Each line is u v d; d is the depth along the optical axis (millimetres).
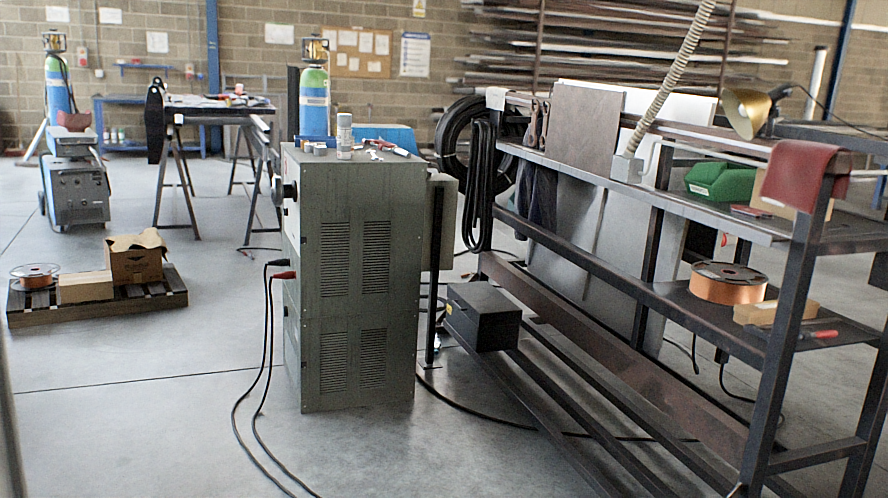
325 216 3029
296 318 3243
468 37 10874
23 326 4001
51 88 6259
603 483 2696
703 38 11891
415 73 11151
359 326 3251
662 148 2677
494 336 3796
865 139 2399
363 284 3194
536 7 10718
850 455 2428
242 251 5621
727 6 11947
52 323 4079
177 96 6948
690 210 2353
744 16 12115
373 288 3222
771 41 12664
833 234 2145
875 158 9186
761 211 2344
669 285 2801
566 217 3833
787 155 2022
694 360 3863
